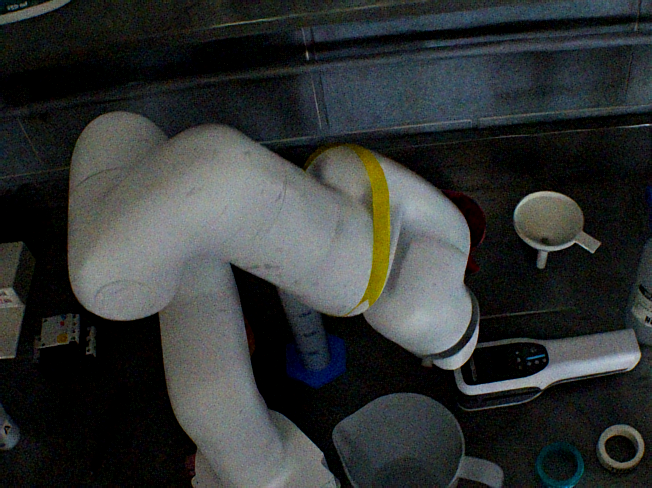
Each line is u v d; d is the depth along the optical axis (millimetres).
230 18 598
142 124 579
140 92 924
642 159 1068
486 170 1082
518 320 975
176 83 919
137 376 999
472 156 1060
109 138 557
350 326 1003
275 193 492
